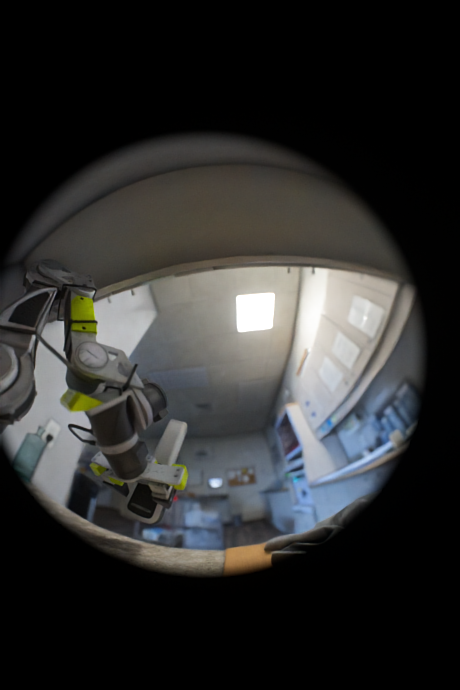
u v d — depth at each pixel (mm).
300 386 1700
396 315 392
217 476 3625
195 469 3899
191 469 3910
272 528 1550
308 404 1512
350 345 819
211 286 1854
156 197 255
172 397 3284
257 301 1979
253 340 2387
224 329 2257
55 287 137
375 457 367
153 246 344
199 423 4110
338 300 867
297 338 2172
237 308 2019
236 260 289
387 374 631
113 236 309
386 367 642
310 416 1456
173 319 2135
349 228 256
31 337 88
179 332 2272
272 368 2798
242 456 4037
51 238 254
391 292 384
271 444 3824
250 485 3211
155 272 301
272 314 2069
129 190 228
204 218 303
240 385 3070
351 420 918
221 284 1838
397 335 406
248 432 4706
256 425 4398
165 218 297
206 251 362
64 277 155
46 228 203
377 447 580
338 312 899
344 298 796
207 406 3508
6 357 58
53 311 175
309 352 1489
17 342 73
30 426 289
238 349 2494
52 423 395
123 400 150
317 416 1301
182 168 202
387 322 468
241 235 331
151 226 307
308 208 252
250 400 3397
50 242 262
